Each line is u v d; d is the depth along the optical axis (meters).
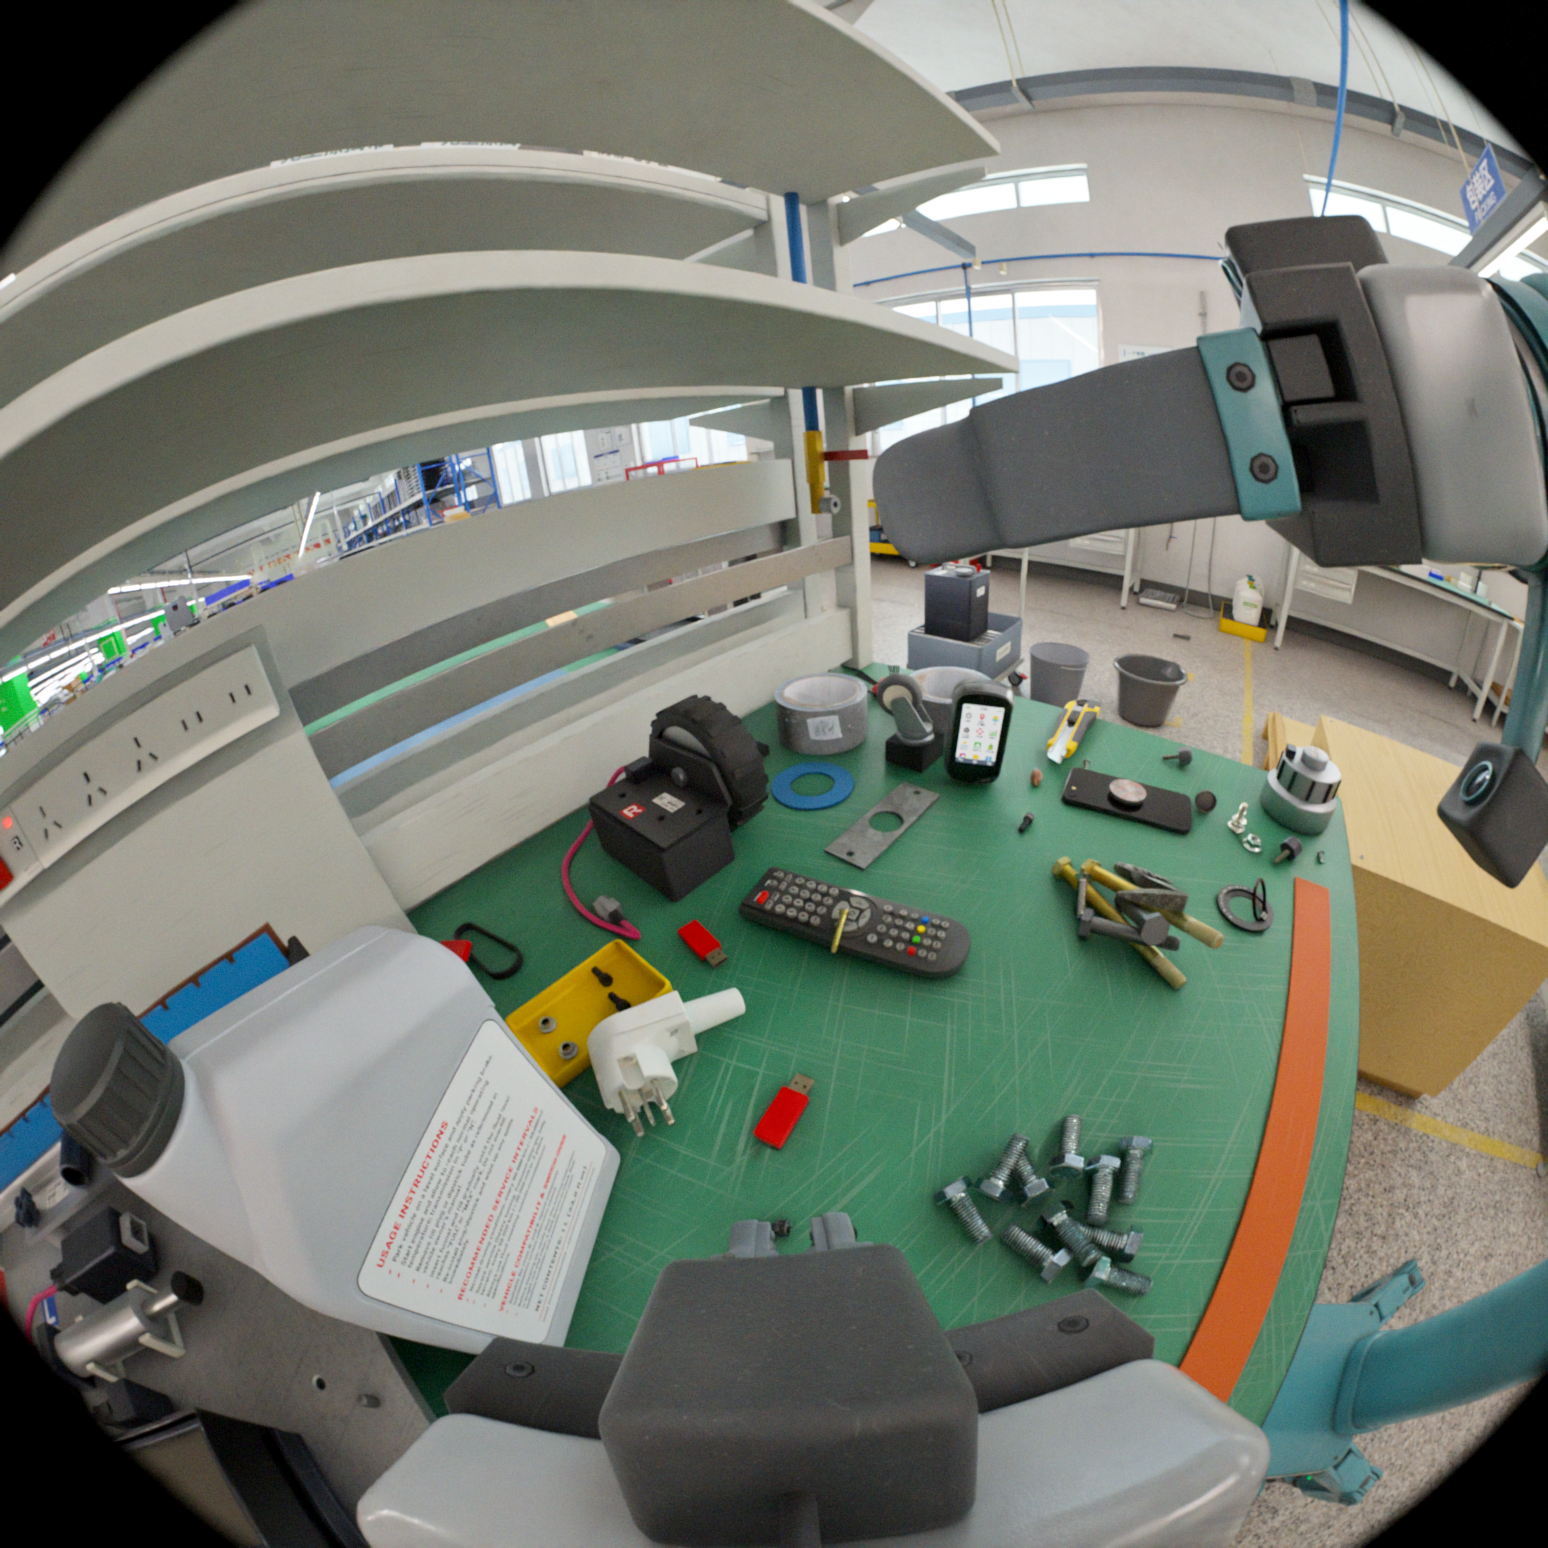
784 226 0.554
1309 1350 0.251
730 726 0.469
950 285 3.669
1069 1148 0.241
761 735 0.698
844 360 0.431
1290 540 0.079
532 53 0.131
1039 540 0.092
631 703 0.572
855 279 4.136
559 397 0.468
